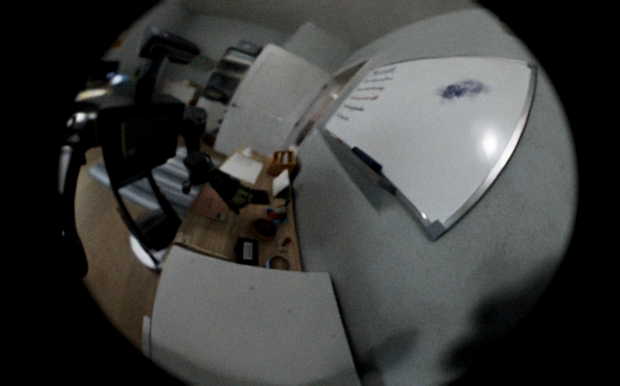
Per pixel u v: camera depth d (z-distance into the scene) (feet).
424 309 0.425
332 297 0.770
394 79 1.397
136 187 2.126
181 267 0.422
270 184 2.632
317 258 1.456
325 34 3.735
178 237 0.778
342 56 4.708
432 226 0.638
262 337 0.341
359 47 4.022
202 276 0.467
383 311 0.609
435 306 0.388
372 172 0.949
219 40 3.836
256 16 2.797
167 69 3.585
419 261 0.642
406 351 0.263
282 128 6.499
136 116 0.422
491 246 0.317
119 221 1.185
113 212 1.106
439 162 0.737
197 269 0.479
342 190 1.602
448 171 0.666
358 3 1.236
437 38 0.728
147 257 1.118
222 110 6.469
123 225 1.251
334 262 1.228
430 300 0.437
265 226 1.733
